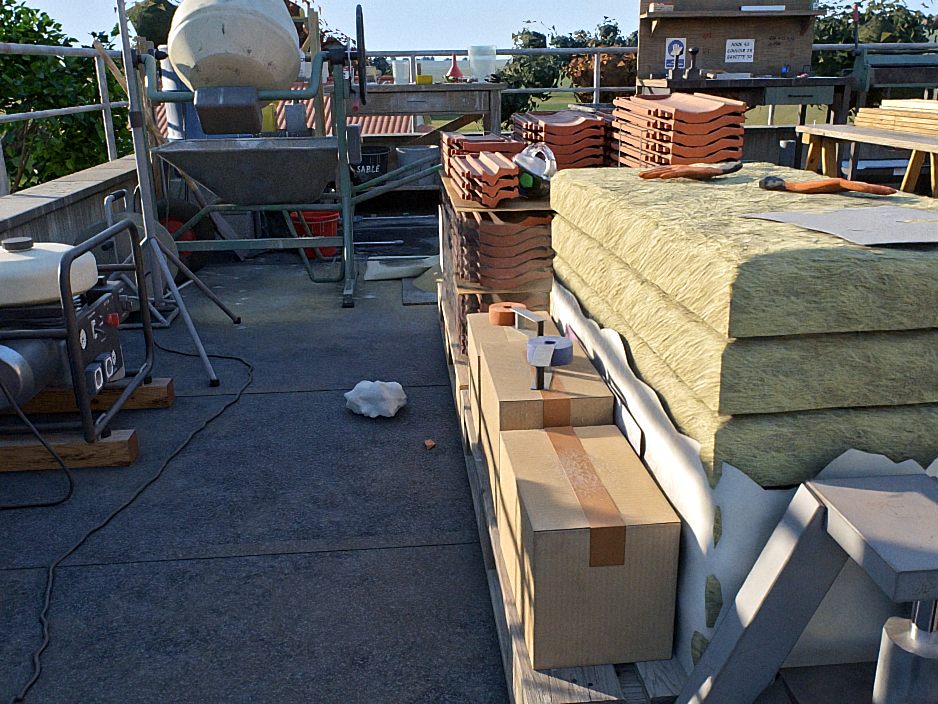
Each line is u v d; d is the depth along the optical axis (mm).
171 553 1803
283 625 1567
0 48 3443
